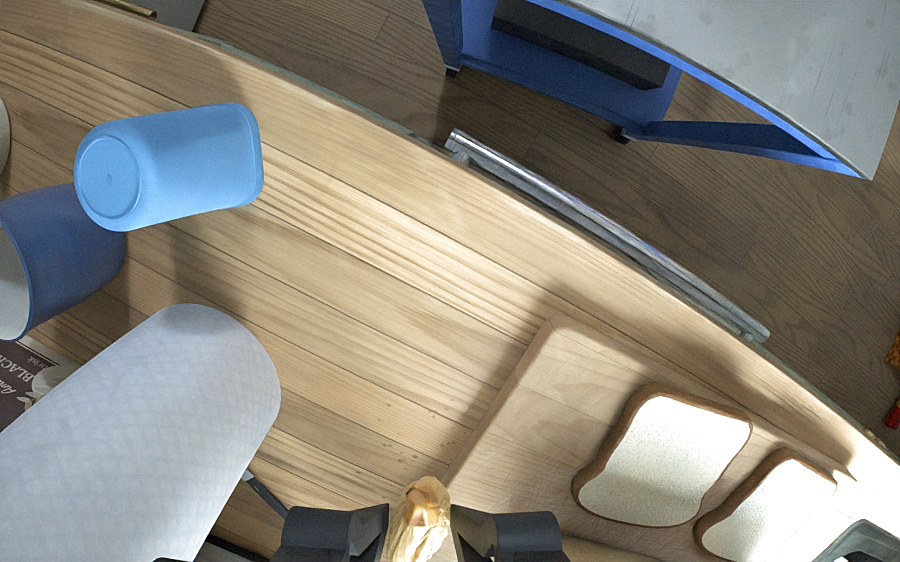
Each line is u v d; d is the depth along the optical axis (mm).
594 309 284
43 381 292
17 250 185
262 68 246
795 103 305
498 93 1035
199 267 287
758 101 316
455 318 292
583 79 819
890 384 1295
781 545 328
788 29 280
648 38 303
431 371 309
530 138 1074
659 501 305
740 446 282
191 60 232
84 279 242
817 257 1135
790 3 270
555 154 1086
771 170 1050
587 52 713
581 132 1059
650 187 1101
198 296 296
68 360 324
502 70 835
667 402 270
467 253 274
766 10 276
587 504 308
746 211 1103
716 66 302
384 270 282
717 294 467
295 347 308
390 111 1065
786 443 296
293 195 265
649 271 1002
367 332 300
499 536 124
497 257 274
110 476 165
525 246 271
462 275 280
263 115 246
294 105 243
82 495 149
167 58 231
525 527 126
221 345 274
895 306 1171
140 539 163
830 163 359
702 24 290
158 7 784
